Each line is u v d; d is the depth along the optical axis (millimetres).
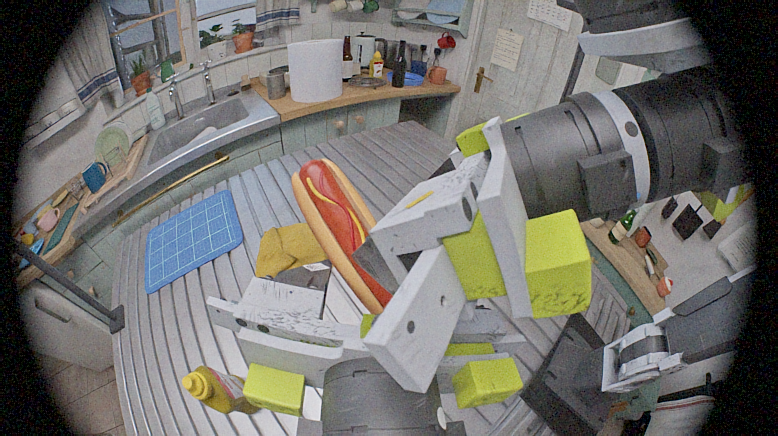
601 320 338
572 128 64
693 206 312
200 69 681
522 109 924
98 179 349
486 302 410
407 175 632
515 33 701
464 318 74
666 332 119
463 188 62
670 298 459
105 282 455
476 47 902
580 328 323
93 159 465
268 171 623
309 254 410
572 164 66
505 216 50
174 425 179
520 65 798
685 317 90
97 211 332
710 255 257
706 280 276
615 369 177
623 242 557
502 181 55
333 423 69
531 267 56
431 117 1364
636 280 447
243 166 735
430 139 787
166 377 232
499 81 940
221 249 425
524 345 353
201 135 709
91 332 400
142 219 524
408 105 1463
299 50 584
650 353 118
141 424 146
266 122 655
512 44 752
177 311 321
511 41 745
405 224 66
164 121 686
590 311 353
